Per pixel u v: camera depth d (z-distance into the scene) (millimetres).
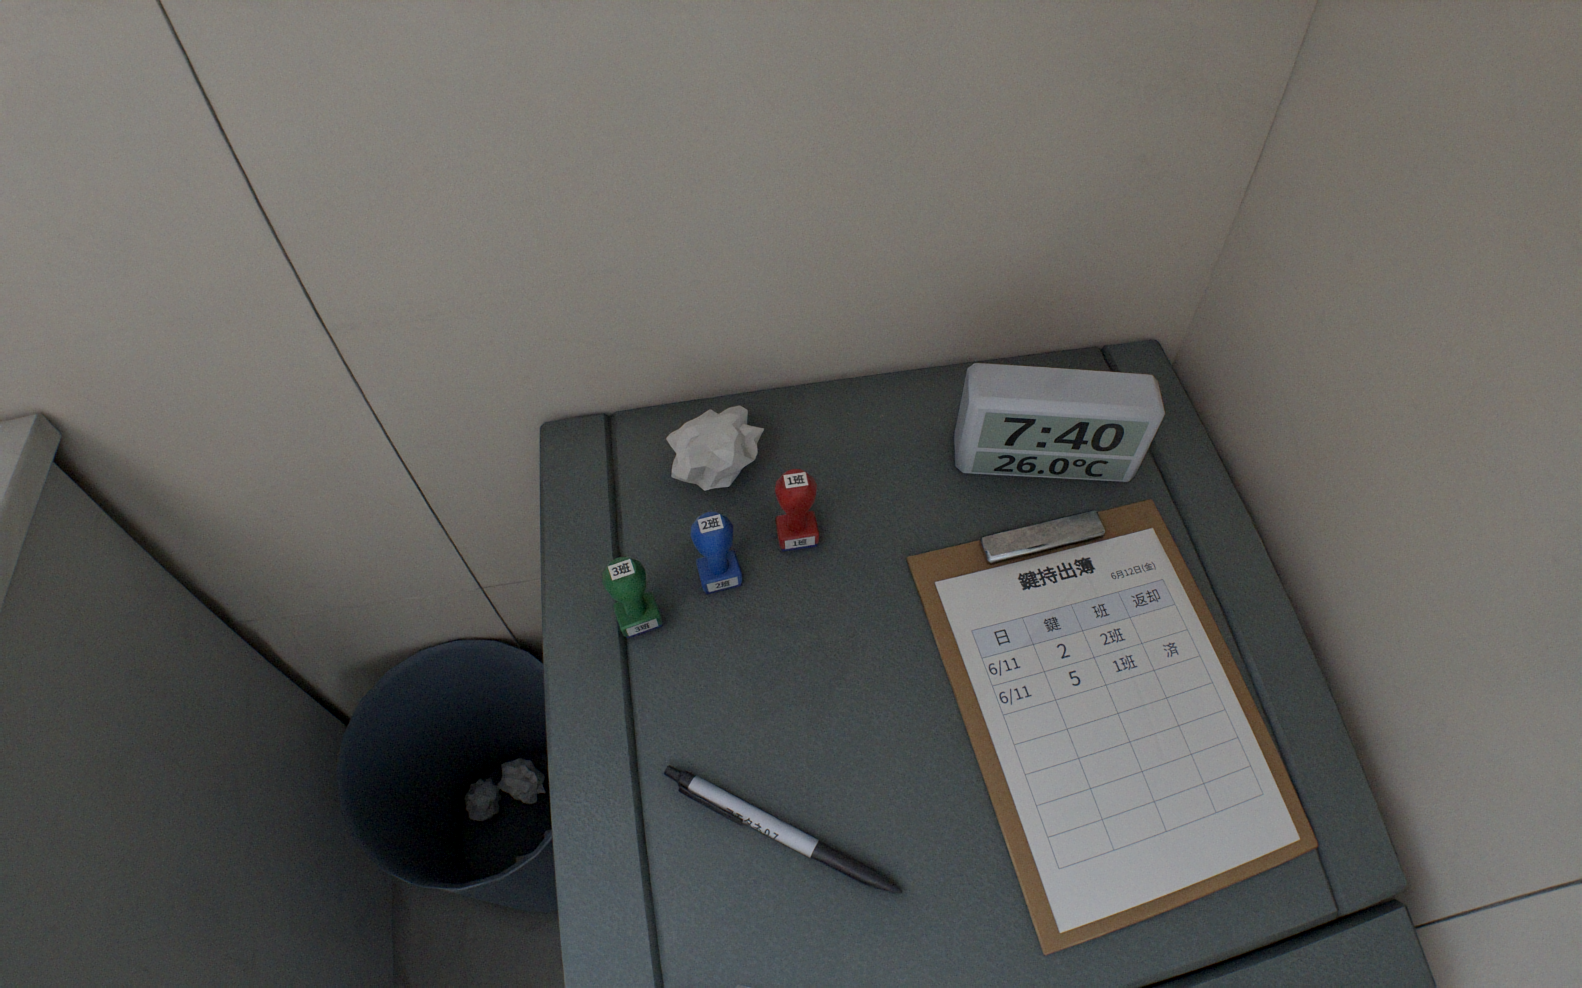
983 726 474
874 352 615
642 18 389
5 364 454
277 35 350
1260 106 484
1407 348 421
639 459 582
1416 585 438
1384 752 475
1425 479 422
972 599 517
